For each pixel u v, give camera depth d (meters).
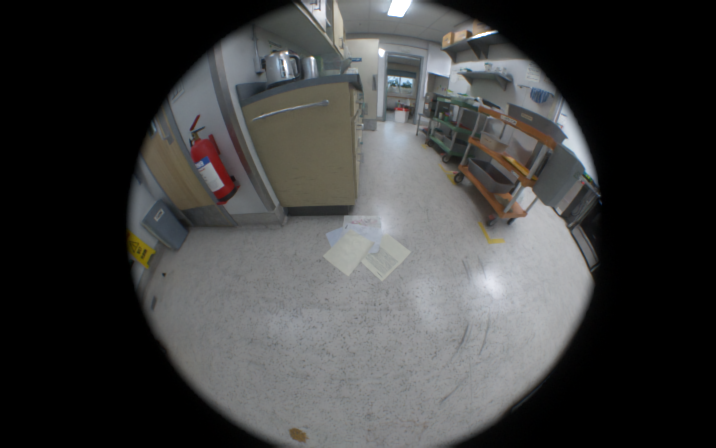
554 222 1.100
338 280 0.792
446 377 0.419
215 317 0.547
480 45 0.541
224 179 0.561
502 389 0.263
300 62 0.458
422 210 1.155
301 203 1.007
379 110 3.323
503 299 0.639
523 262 0.786
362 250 0.918
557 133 0.300
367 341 0.582
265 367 0.437
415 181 1.436
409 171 1.572
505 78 0.583
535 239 0.927
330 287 0.764
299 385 0.407
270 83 0.418
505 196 1.036
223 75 0.235
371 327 0.628
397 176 1.489
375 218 1.094
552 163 0.391
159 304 0.401
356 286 0.771
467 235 0.986
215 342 0.442
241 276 0.763
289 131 0.600
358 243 0.951
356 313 0.675
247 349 0.478
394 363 0.504
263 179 0.781
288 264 0.846
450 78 1.597
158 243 0.703
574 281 0.503
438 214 1.127
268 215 0.951
